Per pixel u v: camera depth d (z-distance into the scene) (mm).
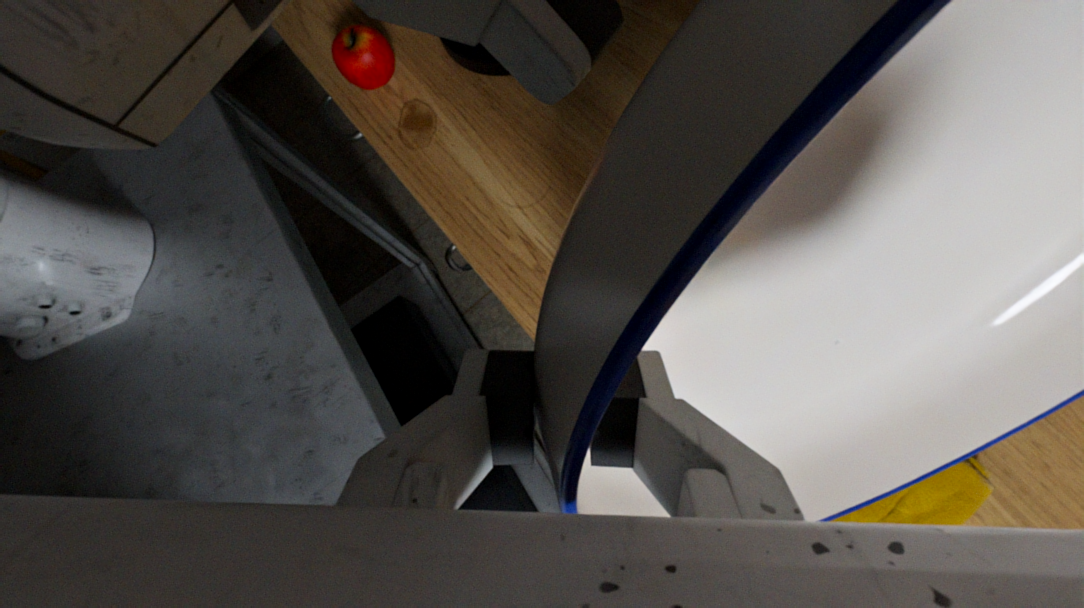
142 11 57
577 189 493
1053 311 173
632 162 62
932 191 132
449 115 547
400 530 53
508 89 540
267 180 640
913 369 194
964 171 130
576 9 78
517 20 77
